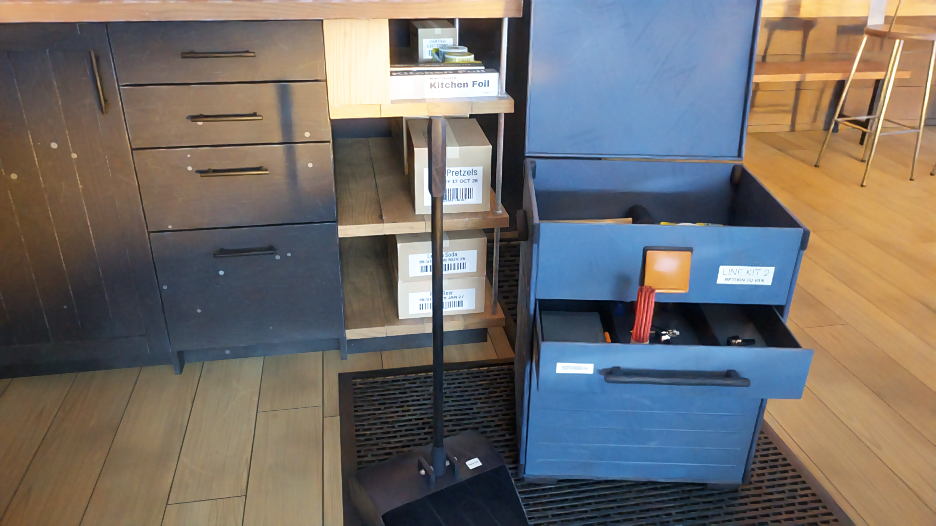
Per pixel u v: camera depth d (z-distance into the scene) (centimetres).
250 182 189.3
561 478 174.6
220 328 206.5
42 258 188.9
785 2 423.4
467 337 229.2
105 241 189.9
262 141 185.1
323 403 201.5
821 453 185.6
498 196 206.4
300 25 174.4
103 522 161.6
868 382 214.2
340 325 213.2
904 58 453.8
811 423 196.5
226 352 219.3
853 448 187.5
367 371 214.6
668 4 170.3
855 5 432.2
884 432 193.5
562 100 177.1
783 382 137.8
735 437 164.0
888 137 452.6
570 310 168.2
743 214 173.8
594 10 171.1
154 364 216.6
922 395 208.7
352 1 172.3
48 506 165.6
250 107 180.8
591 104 177.2
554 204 183.4
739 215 176.5
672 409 161.1
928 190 365.7
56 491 169.9
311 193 193.6
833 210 339.0
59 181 181.0
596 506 166.5
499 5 178.9
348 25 176.4
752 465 179.6
